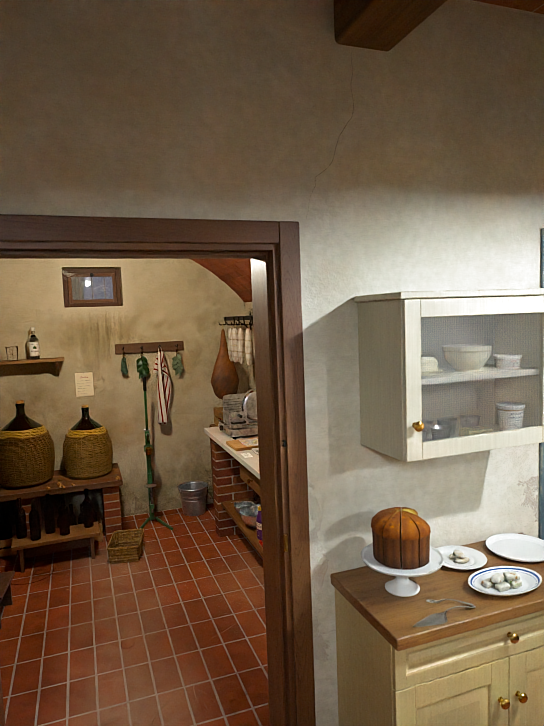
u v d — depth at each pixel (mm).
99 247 1642
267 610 2168
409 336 1690
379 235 1965
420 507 2117
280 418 1886
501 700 1776
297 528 1923
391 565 1780
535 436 1896
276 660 2101
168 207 1703
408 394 1704
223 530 4490
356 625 1855
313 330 1905
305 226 1865
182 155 1706
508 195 2148
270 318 1889
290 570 1944
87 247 1630
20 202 1560
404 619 1681
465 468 2178
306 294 1885
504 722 1802
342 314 1939
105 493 4441
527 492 2297
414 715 1672
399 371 1724
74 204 1610
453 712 1725
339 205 1902
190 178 1720
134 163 1659
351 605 1881
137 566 4009
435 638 1627
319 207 1877
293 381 1875
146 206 1680
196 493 4953
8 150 1540
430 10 1668
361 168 1921
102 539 4479
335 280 1919
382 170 1949
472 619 1671
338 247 1913
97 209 1633
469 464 2183
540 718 1859
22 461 4227
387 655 1668
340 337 1943
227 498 4481
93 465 4457
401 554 1880
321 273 1899
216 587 3650
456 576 1939
